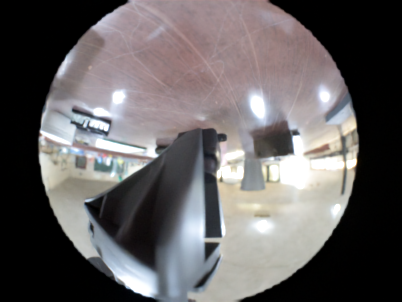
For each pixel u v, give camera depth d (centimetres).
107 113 9.5
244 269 56.8
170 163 5.3
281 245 78.6
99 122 10.3
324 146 169.4
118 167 673.2
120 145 29.0
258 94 7.3
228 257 99.5
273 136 17.9
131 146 30.9
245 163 80.0
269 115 10.5
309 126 10.7
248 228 193.4
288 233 103.6
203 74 5.9
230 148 33.9
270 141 18.5
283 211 220.4
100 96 6.0
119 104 8.3
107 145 29.7
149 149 39.2
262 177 69.2
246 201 411.4
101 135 12.1
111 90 5.9
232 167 750.1
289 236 91.3
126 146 30.7
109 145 29.6
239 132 17.7
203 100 9.1
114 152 115.1
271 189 453.2
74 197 127.7
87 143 22.2
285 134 15.3
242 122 13.5
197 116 12.4
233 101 8.9
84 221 75.0
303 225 94.1
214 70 5.5
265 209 285.8
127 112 10.2
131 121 12.9
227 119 12.9
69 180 206.9
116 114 10.2
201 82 6.7
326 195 127.1
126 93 6.9
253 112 10.5
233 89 7.2
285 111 8.8
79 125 7.4
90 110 7.5
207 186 8.1
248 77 5.6
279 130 14.9
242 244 132.2
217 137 7.6
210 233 5.4
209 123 14.4
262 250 91.5
